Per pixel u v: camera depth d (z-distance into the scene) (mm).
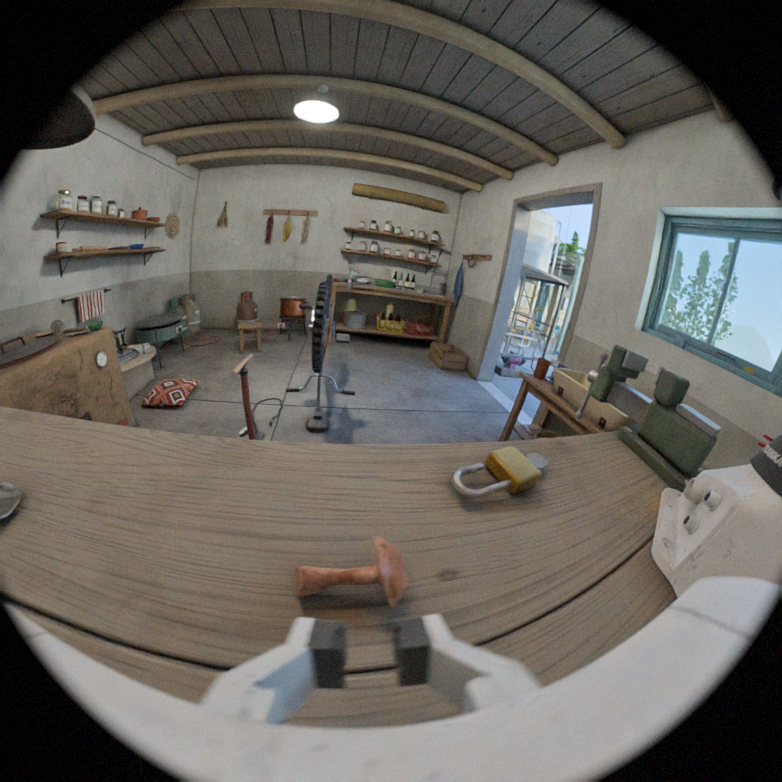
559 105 747
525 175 1768
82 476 103
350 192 2857
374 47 612
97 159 689
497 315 2540
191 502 131
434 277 3670
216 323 3308
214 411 1556
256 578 102
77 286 971
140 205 1396
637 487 201
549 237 2441
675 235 722
